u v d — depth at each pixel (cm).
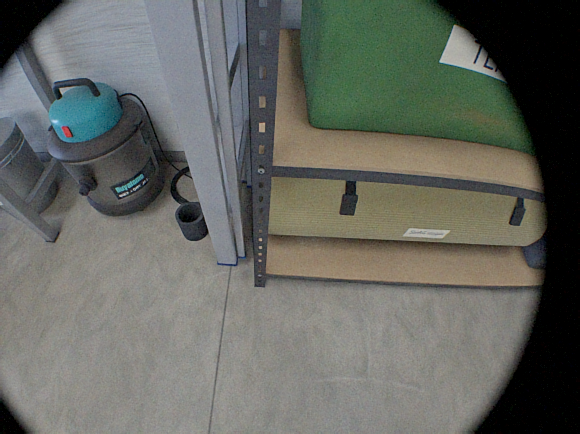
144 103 96.1
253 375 74.2
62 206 109.8
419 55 31.3
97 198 91.5
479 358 72.5
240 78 74.8
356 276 76.7
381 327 80.0
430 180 40.4
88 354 77.6
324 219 65.5
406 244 81.8
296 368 74.9
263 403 70.2
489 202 58.6
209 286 89.0
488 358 72.1
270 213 65.7
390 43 30.7
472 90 34.0
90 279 91.3
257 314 83.6
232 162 55.0
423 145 42.2
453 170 39.1
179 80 37.3
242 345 78.7
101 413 68.7
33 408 68.0
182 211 94.9
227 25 62.4
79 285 90.1
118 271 92.7
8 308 85.3
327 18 29.5
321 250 81.6
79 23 70.1
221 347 78.6
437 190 58.8
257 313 83.7
